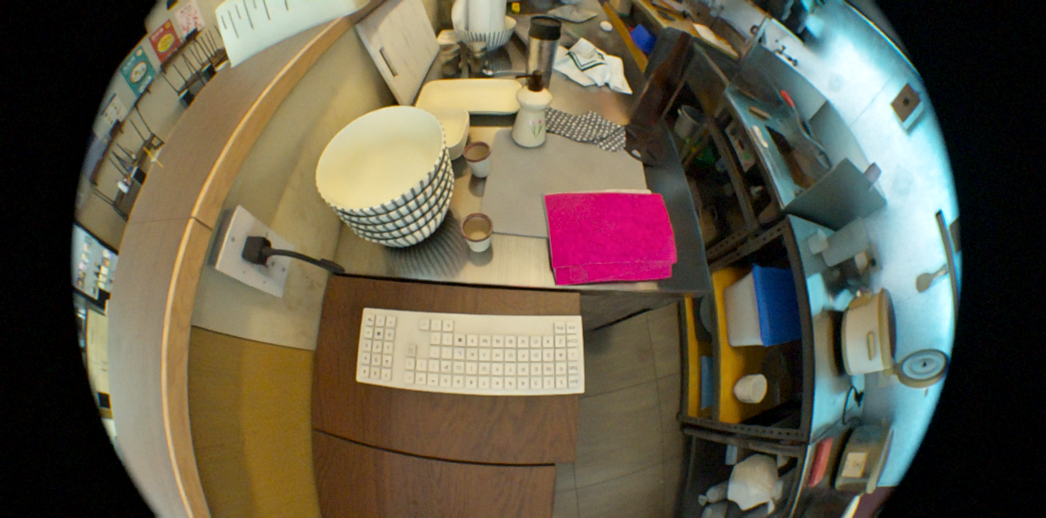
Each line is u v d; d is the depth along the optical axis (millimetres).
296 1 203
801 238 563
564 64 688
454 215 500
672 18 1100
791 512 252
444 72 655
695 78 1154
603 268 455
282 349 309
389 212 316
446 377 385
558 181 536
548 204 493
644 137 615
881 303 282
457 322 425
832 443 317
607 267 456
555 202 491
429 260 467
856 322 376
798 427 636
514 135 543
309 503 259
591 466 1003
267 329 280
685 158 1467
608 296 524
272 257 263
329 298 429
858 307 391
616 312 688
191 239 129
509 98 617
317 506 276
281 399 285
